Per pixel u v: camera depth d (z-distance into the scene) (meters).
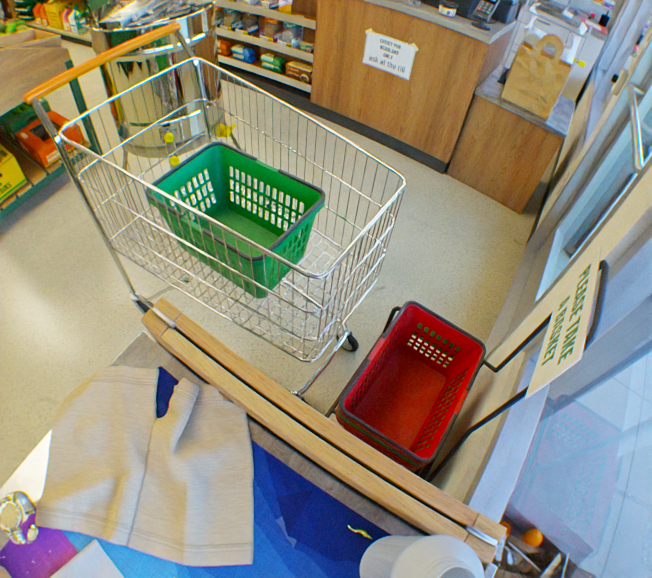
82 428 0.467
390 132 2.262
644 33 1.432
